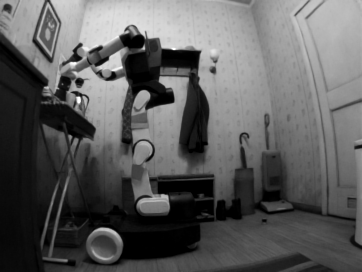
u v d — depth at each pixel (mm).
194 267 904
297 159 1894
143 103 1277
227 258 975
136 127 1283
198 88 2158
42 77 634
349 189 1216
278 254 923
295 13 1686
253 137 2278
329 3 1241
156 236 1037
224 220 1780
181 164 2122
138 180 1240
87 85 2112
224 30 2459
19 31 977
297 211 1751
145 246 1021
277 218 1628
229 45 2429
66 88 1245
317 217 1431
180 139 2069
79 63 1203
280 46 2060
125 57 1285
